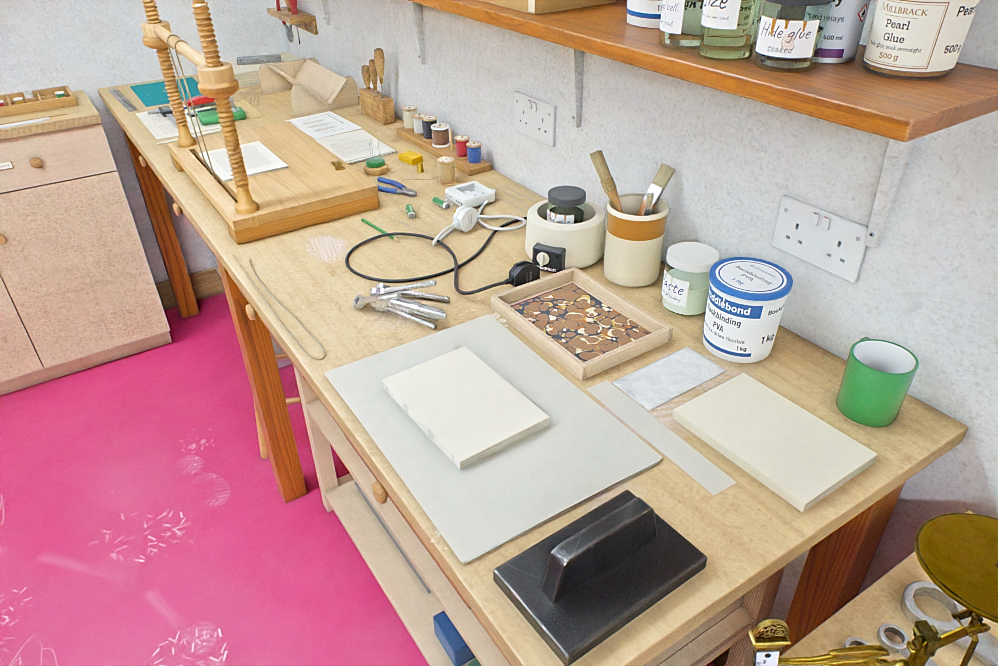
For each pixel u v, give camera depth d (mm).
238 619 1769
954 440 962
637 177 1363
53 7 2339
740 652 1368
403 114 1980
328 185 1576
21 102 2261
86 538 1991
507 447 947
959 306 933
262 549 1945
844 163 1002
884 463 917
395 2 1947
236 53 2699
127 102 2329
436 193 1670
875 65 801
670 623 734
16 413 2446
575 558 713
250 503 2083
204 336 2814
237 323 1740
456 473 909
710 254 1179
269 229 1488
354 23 2210
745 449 921
